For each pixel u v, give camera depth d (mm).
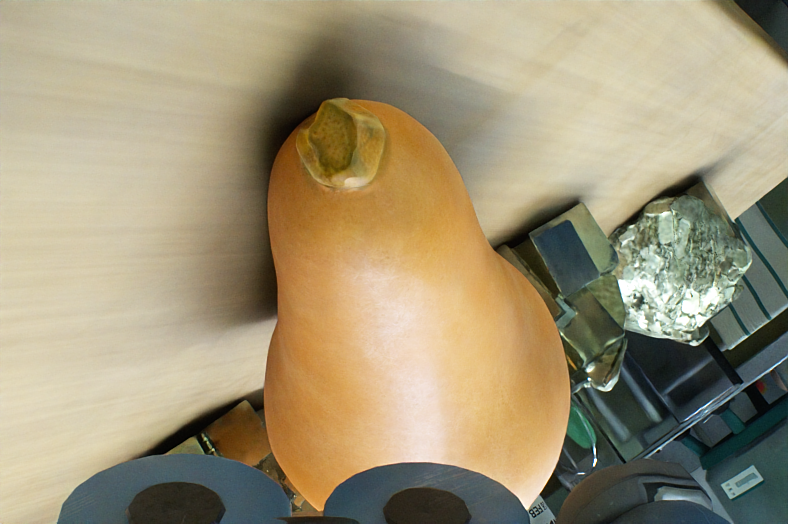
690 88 294
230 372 264
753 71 322
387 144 154
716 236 402
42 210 144
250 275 214
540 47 202
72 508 103
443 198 161
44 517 276
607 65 235
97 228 159
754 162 469
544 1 185
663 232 397
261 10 135
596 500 142
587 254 316
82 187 146
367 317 166
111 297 183
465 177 243
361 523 105
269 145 170
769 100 373
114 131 139
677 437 2185
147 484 108
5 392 190
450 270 166
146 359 220
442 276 165
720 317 1919
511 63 201
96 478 108
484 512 108
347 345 172
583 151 283
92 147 139
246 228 193
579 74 229
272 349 211
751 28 294
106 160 144
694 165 391
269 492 108
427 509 108
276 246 166
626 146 307
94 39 120
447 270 166
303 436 203
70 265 163
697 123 336
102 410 231
